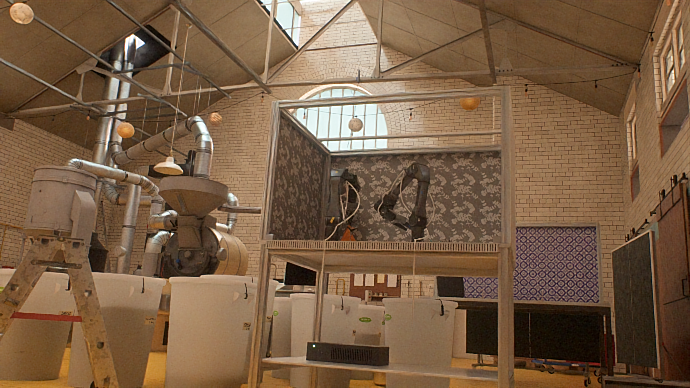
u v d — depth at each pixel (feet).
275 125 10.969
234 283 11.030
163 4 40.603
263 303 10.199
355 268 12.947
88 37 40.317
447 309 13.182
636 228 30.881
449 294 19.626
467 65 42.882
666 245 22.651
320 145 13.274
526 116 38.591
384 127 48.062
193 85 49.692
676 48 23.037
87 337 9.061
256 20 46.014
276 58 51.328
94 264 39.481
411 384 12.720
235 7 43.805
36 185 26.412
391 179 13.399
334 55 50.468
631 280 21.331
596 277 19.728
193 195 27.942
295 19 51.674
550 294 20.069
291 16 50.827
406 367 10.571
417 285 43.363
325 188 13.703
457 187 12.889
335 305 13.494
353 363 10.564
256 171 50.061
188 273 28.800
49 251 9.050
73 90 44.142
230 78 51.018
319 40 51.322
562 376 25.976
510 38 35.024
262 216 10.583
